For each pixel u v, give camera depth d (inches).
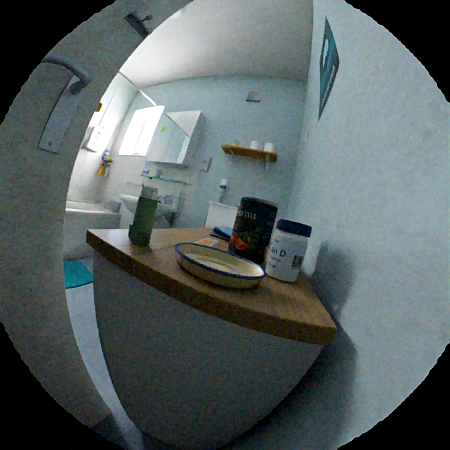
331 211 9.81
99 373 15.23
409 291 2.10
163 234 11.61
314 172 18.27
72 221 46.18
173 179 60.54
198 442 5.37
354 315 4.08
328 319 4.41
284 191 53.46
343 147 8.86
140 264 5.63
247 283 5.68
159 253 7.32
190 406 5.39
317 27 15.22
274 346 4.53
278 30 28.78
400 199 3.18
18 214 3.69
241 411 4.67
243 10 22.12
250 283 5.74
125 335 6.34
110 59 5.39
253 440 3.78
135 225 7.24
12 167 2.63
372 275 3.92
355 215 6.24
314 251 11.57
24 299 3.68
